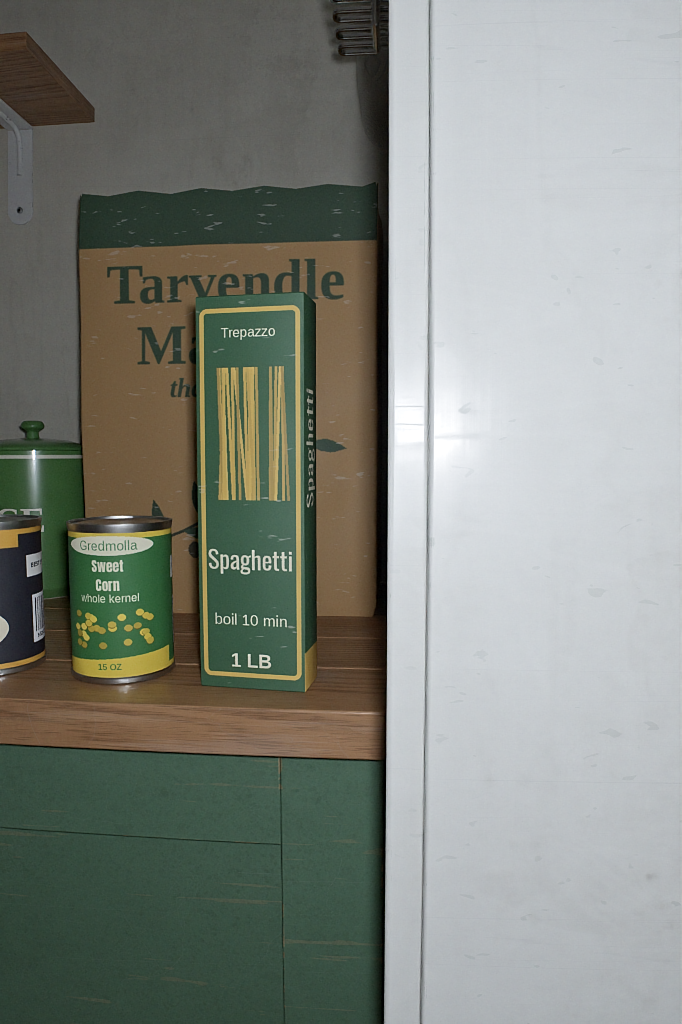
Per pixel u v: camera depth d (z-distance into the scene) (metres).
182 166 0.864
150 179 0.868
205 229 0.678
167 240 0.683
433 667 0.287
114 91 0.863
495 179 0.271
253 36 0.845
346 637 0.619
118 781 0.479
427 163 0.288
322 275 0.674
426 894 0.295
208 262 0.680
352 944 0.476
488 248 0.273
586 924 0.291
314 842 0.472
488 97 0.269
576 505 0.278
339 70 0.841
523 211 0.271
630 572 0.279
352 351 0.676
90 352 0.696
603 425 0.275
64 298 0.888
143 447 0.699
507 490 0.280
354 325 0.674
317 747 0.441
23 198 0.879
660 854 0.286
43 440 0.778
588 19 0.264
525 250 0.272
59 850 0.495
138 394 0.696
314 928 0.477
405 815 0.310
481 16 0.267
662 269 0.269
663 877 0.287
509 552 0.282
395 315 0.294
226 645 0.479
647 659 0.281
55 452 0.766
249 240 0.677
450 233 0.274
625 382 0.273
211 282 0.682
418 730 0.306
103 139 0.869
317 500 0.690
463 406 0.279
